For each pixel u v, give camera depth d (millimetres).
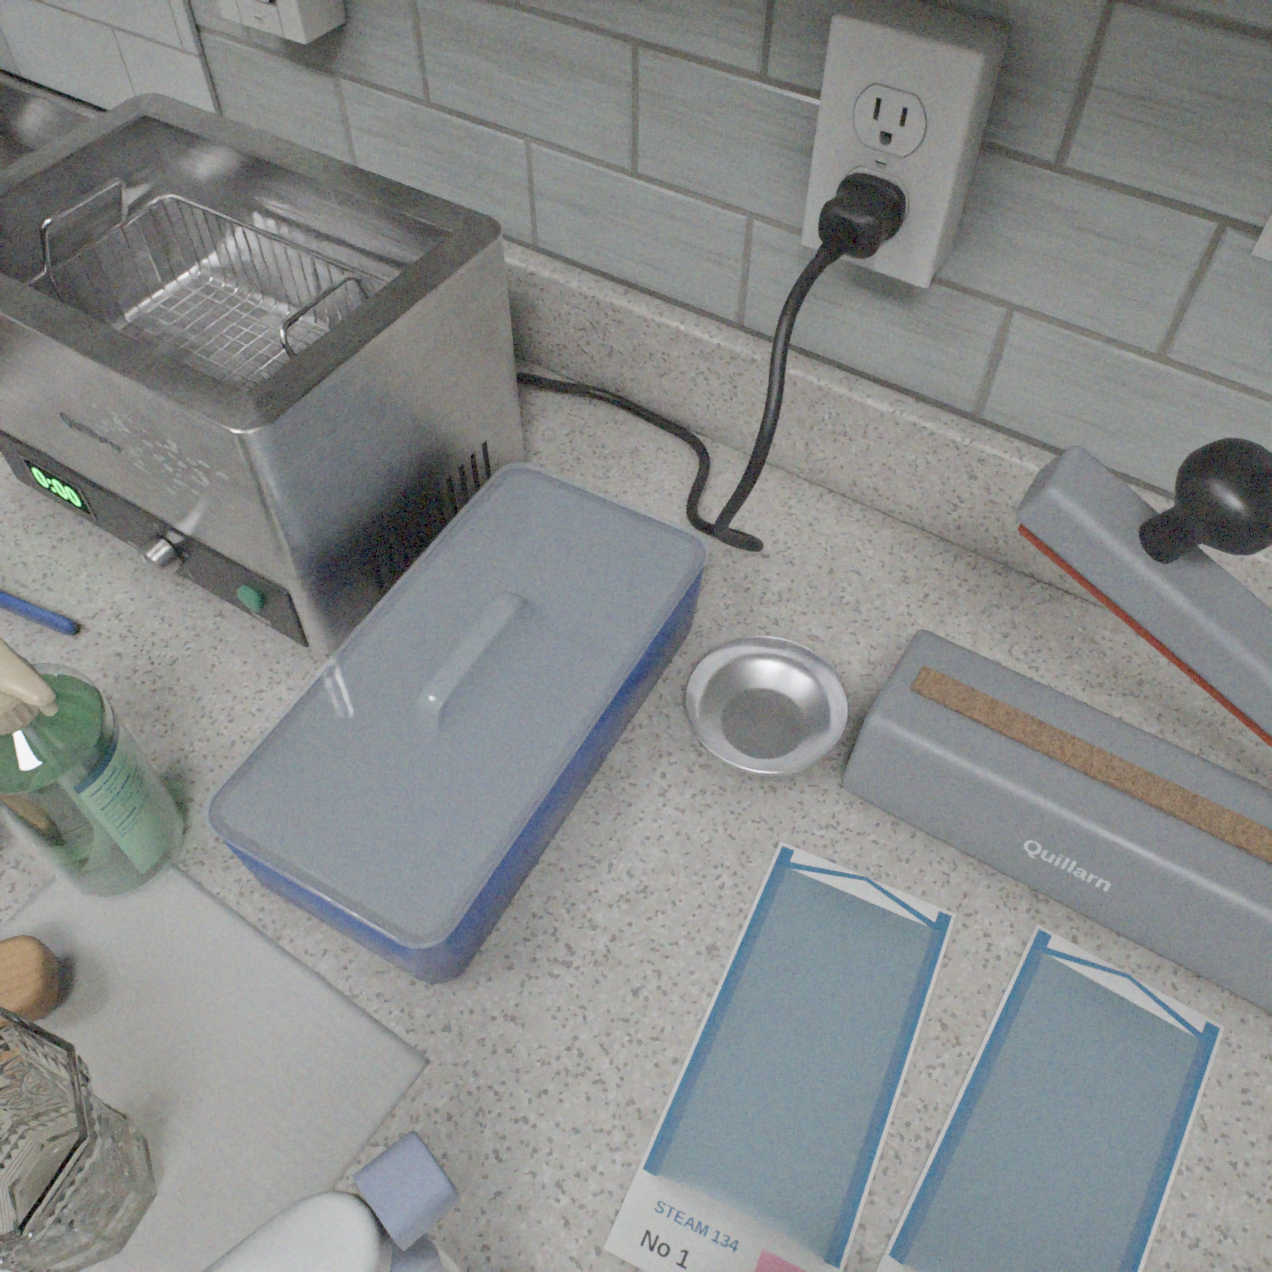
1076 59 463
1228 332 508
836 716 581
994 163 514
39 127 916
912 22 468
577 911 528
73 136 619
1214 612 399
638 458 714
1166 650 424
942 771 514
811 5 510
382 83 692
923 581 652
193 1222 446
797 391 653
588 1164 461
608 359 724
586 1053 488
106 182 601
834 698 587
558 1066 485
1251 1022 495
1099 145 482
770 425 482
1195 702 600
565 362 749
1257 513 356
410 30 650
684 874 540
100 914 526
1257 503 356
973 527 650
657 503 690
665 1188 454
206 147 625
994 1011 499
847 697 602
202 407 481
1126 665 615
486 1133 468
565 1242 443
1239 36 426
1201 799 491
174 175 661
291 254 651
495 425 639
